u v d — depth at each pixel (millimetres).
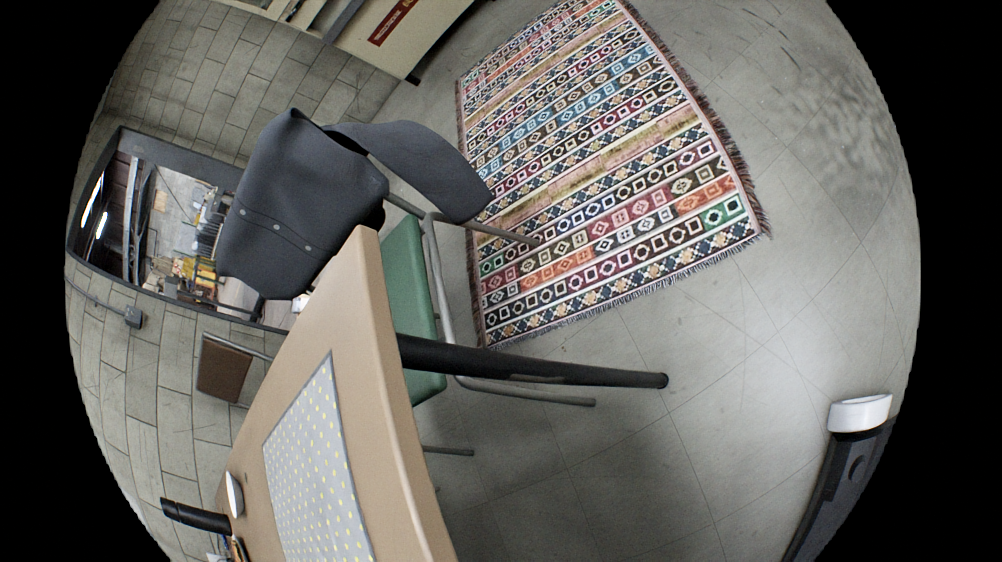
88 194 1057
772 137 713
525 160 1308
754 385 650
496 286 1257
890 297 407
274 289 945
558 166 1196
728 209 780
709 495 637
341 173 718
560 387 1001
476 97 1636
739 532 540
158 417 1022
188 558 631
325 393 293
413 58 1983
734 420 660
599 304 982
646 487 752
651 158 964
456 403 1254
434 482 1231
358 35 1753
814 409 522
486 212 1379
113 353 940
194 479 997
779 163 694
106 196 8250
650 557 667
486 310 1260
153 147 1731
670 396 786
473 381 688
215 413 1295
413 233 833
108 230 9823
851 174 529
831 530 236
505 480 1034
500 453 1075
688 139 891
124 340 1040
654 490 735
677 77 942
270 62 1894
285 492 335
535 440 1007
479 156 1498
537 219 1204
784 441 554
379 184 760
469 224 969
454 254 1453
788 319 627
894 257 404
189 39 1402
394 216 1863
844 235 543
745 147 769
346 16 1577
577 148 1158
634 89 1047
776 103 705
